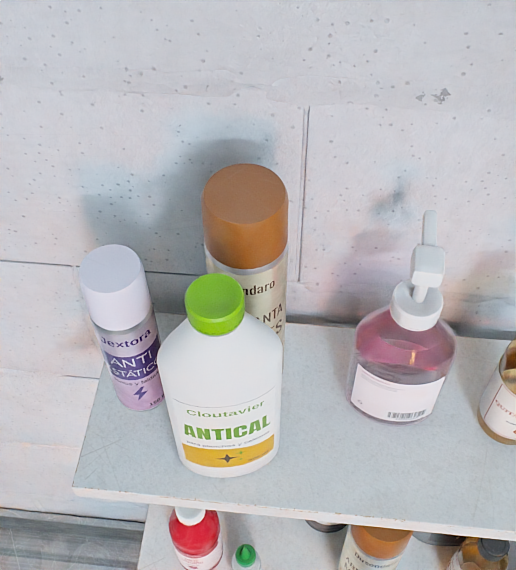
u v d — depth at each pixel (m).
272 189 0.449
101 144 0.517
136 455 0.574
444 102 0.454
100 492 0.561
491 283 0.594
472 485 0.554
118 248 0.488
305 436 0.581
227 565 0.832
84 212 0.579
